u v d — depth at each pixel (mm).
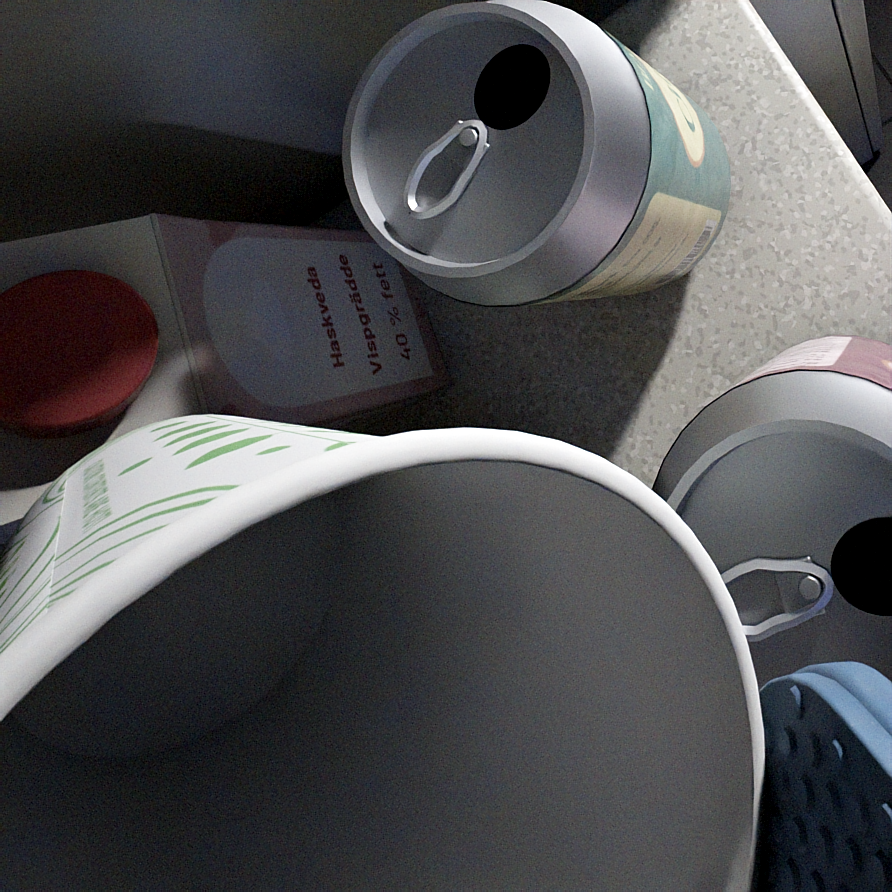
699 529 149
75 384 165
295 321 223
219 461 92
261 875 118
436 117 173
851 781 82
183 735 145
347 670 147
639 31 286
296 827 125
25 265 179
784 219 265
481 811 114
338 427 243
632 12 287
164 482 91
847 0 492
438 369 277
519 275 167
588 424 269
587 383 271
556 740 112
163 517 76
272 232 231
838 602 142
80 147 230
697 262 254
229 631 151
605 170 165
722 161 247
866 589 226
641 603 100
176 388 184
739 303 264
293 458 83
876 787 79
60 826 119
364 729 136
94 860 117
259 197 309
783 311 261
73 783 129
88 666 138
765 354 260
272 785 133
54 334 167
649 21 285
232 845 124
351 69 269
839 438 146
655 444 263
